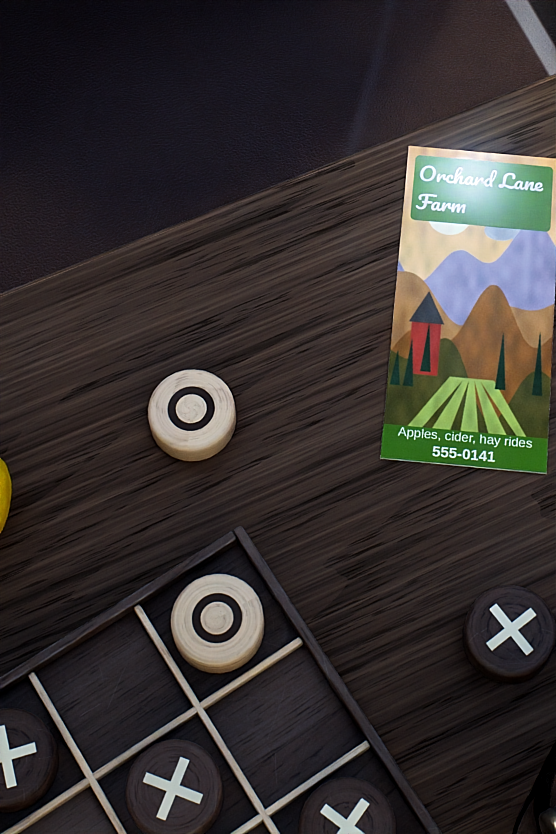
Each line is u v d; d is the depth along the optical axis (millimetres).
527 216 1197
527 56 1745
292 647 1046
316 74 1730
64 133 1693
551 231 1192
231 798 1012
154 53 1737
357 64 1737
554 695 1051
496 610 1051
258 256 1180
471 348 1151
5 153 1682
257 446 1119
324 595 1076
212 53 1739
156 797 991
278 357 1147
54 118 1701
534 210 1199
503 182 1208
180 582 1069
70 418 1125
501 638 1044
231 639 1032
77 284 1168
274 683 1043
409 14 1765
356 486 1108
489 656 1039
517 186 1207
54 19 1753
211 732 1022
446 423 1127
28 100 1709
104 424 1123
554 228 1193
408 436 1122
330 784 996
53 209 1655
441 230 1190
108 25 1751
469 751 1035
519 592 1057
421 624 1069
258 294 1168
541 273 1177
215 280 1172
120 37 1745
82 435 1120
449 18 1764
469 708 1046
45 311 1159
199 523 1095
